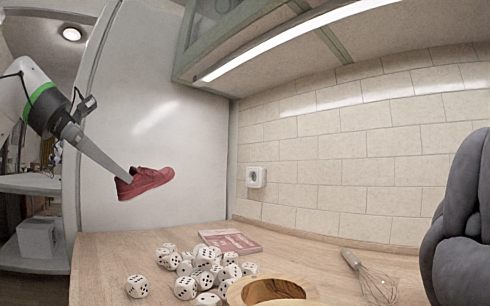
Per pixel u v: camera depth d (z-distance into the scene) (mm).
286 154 656
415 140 364
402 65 382
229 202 870
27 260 801
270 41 409
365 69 464
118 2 515
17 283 625
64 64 1863
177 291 246
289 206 629
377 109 441
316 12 304
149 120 626
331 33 381
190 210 719
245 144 812
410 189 365
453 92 280
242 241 505
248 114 812
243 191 796
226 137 857
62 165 421
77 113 302
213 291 279
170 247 392
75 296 171
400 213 376
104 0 898
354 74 490
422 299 168
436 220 141
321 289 277
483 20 126
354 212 469
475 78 224
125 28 544
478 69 212
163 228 615
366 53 430
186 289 244
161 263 352
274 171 688
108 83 522
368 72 458
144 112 614
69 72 2108
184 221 698
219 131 832
